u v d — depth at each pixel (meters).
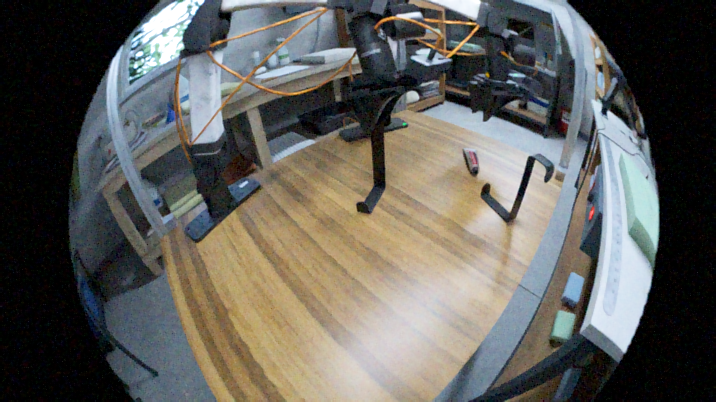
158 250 1.302
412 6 0.309
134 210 1.578
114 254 1.475
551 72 2.007
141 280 1.338
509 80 0.475
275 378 0.259
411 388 0.244
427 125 0.743
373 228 0.441
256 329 0.311
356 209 0.480
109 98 0.213
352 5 0.288
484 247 0.388
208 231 0.457
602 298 0.215
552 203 0.450
